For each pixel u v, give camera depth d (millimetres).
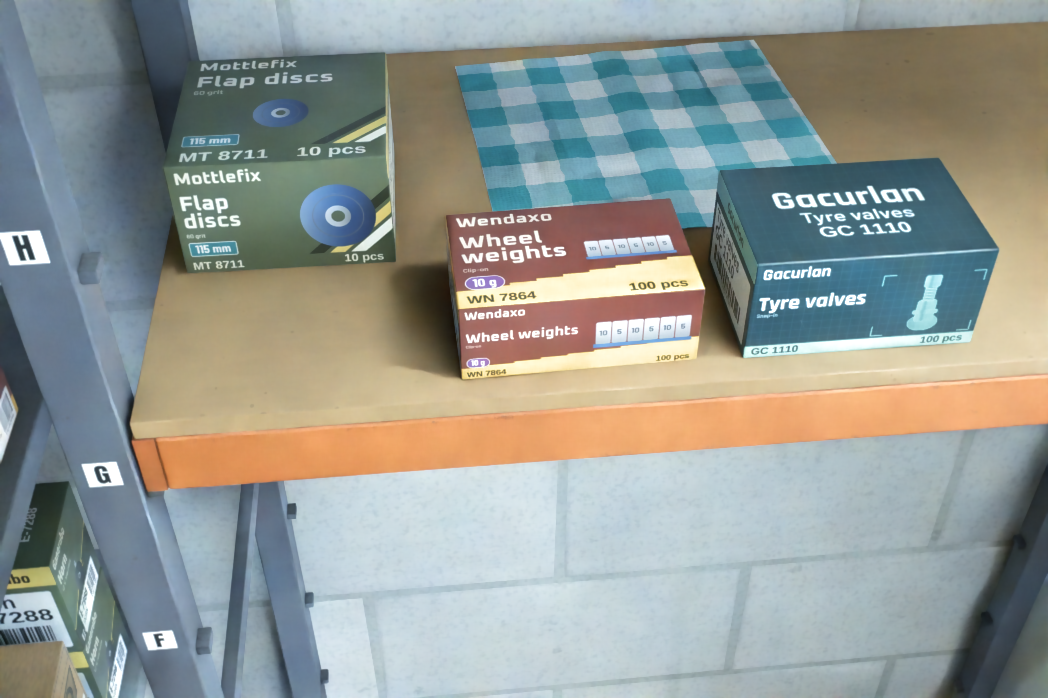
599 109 861
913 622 1547
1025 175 798
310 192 690
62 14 901
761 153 816
